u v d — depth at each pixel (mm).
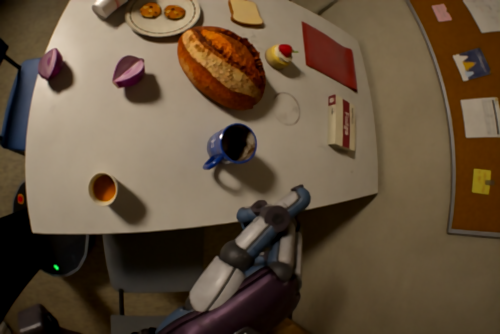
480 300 280
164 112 427
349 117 686
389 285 766
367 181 801
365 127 801
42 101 269
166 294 1081
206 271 100
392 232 798
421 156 670
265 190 551
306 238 1343
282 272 97
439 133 580
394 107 768
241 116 519
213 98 456
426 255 617
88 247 698
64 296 720
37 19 502
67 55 289
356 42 832
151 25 388
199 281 97
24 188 514
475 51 308
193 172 461
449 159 546
